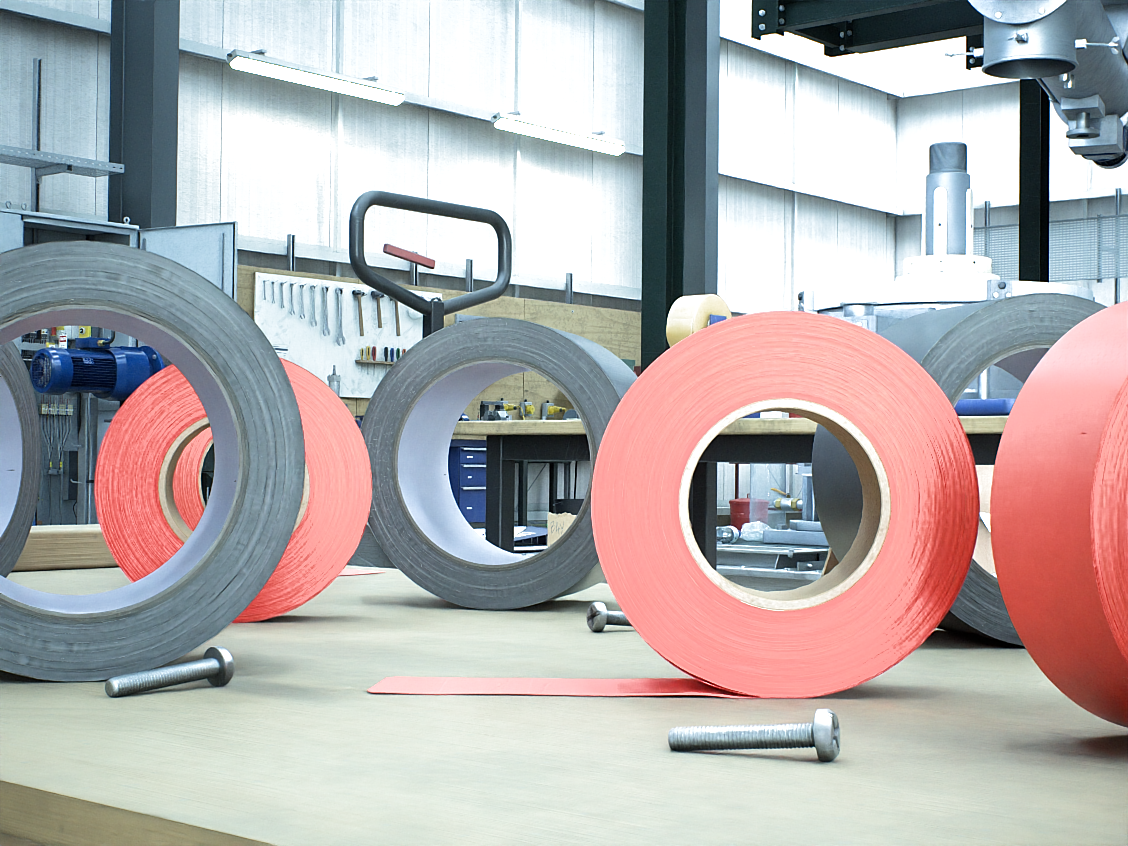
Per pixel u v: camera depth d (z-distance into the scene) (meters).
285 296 11.896
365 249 12.866
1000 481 0.354
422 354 0.665
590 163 14.874
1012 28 6.216
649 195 8.575
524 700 0.410
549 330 0.652
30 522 0.721
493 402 13.245
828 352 0.420
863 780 0.311
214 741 0.346
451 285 13.561
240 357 0.447
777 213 17.079
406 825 0.268
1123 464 0.331
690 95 15.279
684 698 0.416
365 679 0.446
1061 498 0.335
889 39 8.842
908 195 18.749
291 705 0.397
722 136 16.371
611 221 15.088
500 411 12.493
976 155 18.232
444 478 0.718
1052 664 0.354
